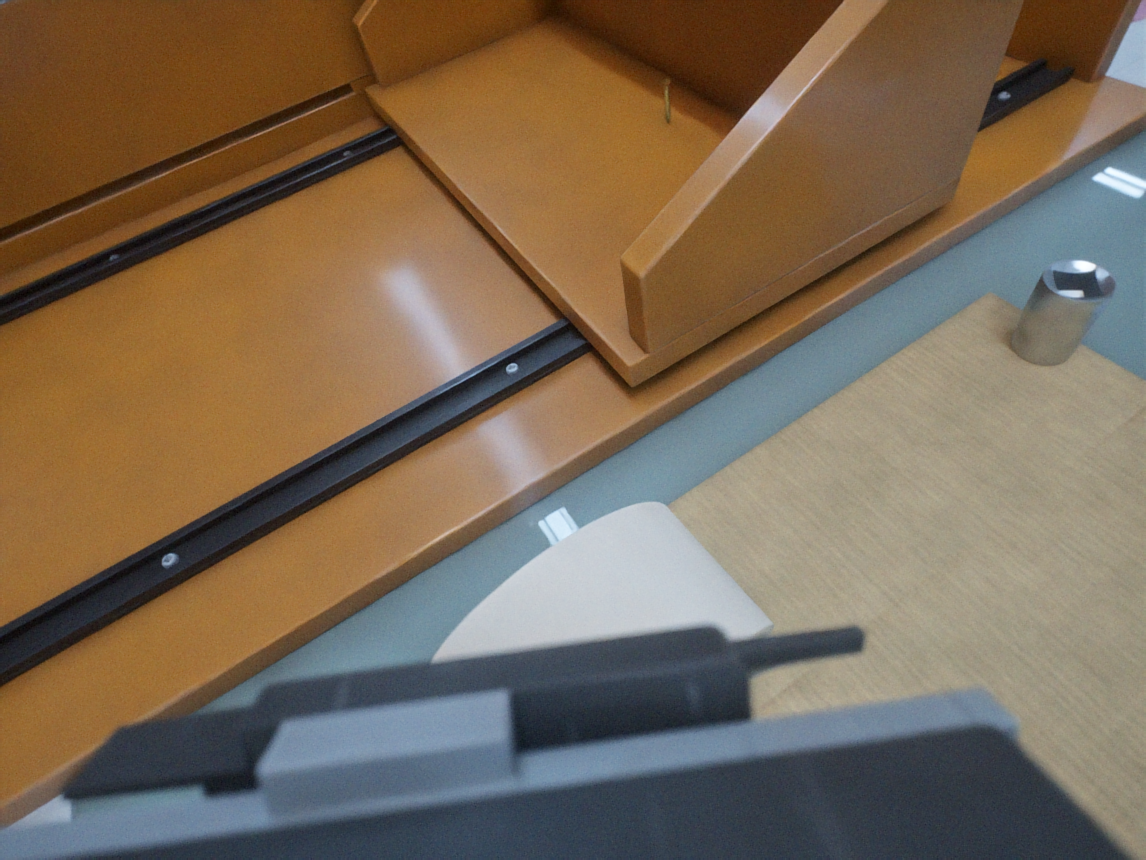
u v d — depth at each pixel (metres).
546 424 0.344
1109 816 0.222
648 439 0.351
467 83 0.541
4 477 0.382
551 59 0.544
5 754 0.279
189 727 0.072
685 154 0.428
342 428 0.365
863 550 0.291
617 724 0.066
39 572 0.336
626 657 0.068
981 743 0.058
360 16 0.521
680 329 0.324
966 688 0.252
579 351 0.366
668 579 0.151
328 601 0.300
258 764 0.065
